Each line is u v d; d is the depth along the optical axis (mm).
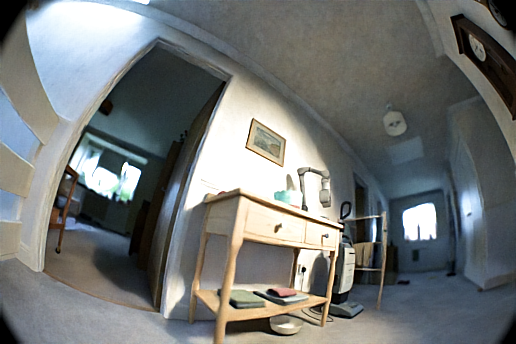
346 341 614
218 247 1033
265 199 765
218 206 899
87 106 625
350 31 1037
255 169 1369
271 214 796
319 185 1905
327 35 1153
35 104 228
